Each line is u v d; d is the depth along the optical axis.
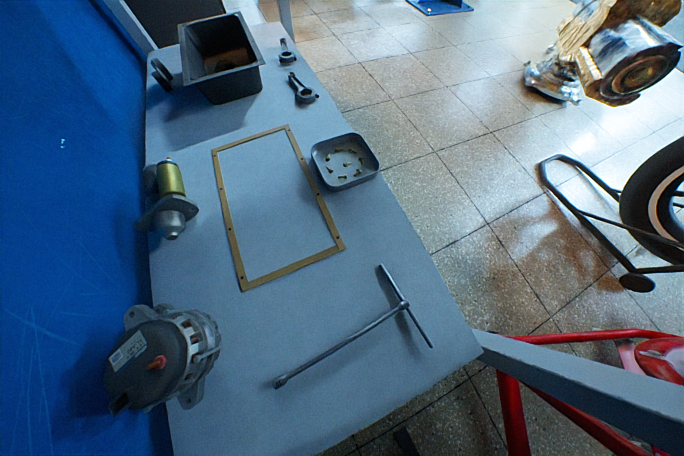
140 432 0.272
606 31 0.661
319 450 0.270
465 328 0.341
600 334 0.468
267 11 1.286
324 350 0.325
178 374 0.207
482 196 0.728
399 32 1.202
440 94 0.956
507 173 0.777
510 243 0.658
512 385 0.446
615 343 0.483
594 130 0.913
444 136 0.841
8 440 0.163
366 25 1.226
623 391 0.164
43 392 0.198
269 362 0.315
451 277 0.610
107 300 0.309
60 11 0.404
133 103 0.570
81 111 0.383
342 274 0.375
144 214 0.332
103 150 0.409
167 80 0.545
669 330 0.551
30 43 0.319
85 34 0.459
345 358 0.321
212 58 0.639
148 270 0.419
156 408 0.310
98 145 0.400
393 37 1.172
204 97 0.560
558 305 0.580
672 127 0.961
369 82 0.971
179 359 0.211
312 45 1.104
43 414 0.191
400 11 1.336
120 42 0.601
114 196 0.399
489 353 0.334
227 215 0.411
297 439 0.275
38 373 0.201
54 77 0.346
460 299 0.585
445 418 0.467
